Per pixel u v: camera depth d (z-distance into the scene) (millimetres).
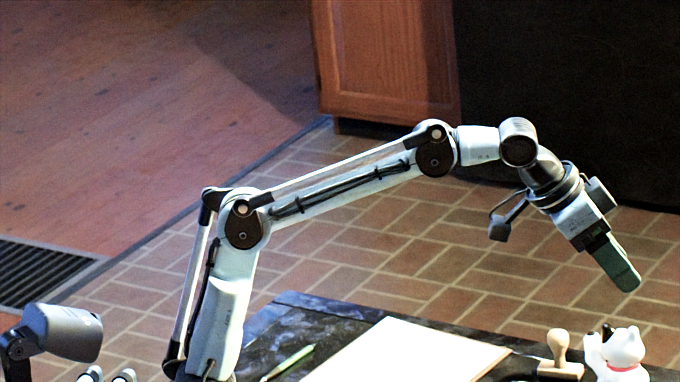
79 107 6825
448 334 2941
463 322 4918
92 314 2014
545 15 5355
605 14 5239
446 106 5848
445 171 2254
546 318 4879
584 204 2246
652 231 5272
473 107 5601
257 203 2280
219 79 6909
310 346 2951
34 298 5391
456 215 5540
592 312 4877
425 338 2936
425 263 5270
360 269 5289
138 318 5184
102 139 6494
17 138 6611
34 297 5390
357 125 6197
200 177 6064
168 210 5850
